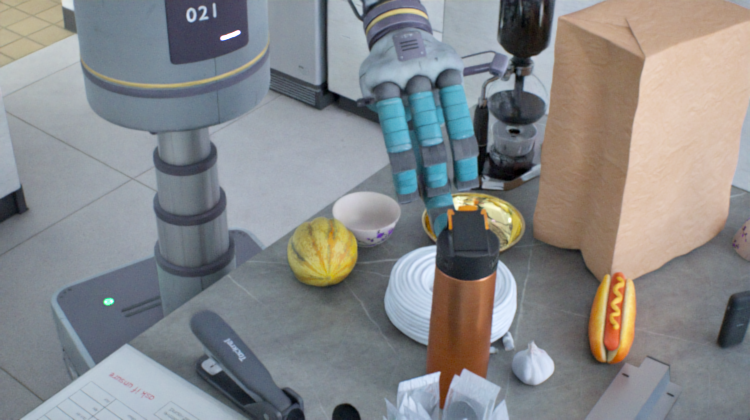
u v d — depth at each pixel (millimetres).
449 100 1190
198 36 1701
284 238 1515
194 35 1697
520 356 1258
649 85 1258
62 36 4161
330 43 3459
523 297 1409
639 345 1329
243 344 1229
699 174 1409
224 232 2108
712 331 1351
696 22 1308
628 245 1389
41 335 2677
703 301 1402
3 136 2939
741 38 1329
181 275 2094
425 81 1193
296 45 3551
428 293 1333
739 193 1623
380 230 1453
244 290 1417
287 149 3443
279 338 1338
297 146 3459
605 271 1411
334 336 1342
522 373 1249
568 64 1344
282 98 3729
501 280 1352
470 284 1116
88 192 3228
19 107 3675
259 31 1809
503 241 1512
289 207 3168
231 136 3510
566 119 1386
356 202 1527
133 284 2412
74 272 2897
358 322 1365
